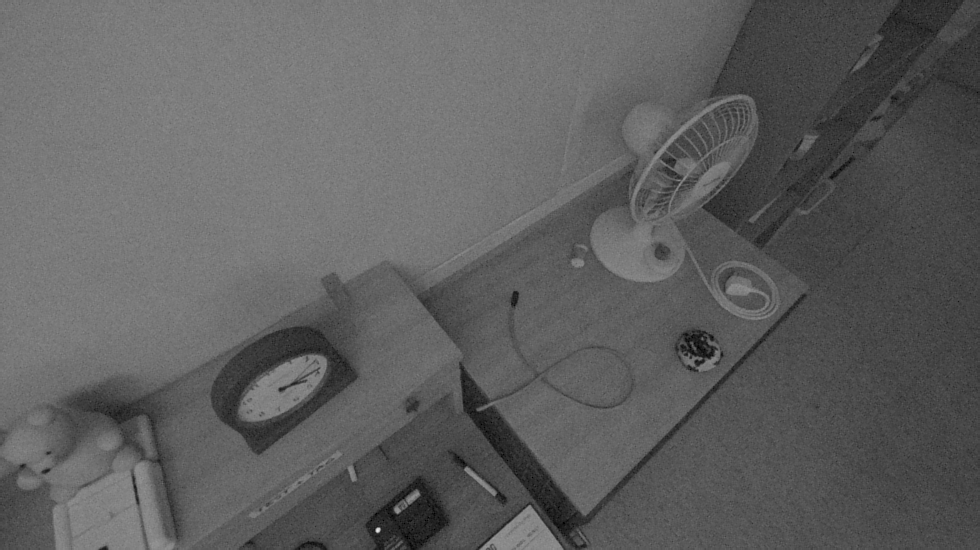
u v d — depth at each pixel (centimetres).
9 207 38.1
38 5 31.5
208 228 51.3
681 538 158.1
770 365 197.2
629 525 160.0
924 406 188.6
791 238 239.7
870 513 164.5
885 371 197.2
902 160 279.6
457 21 54.5
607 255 98.6
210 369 64.1
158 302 53.4
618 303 93.9
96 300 48.3
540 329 89.9
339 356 64.0
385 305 71.0
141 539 49.2
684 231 105.8
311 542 77.9
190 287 54.9
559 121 82.5
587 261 99.8
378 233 70.8
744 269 100.0
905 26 142.3
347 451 66.4
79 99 36.4
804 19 94.3
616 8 71.9
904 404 188.8
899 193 262.4
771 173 116.9
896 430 182.4
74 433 48.0
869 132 190.8
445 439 88.6
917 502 167.1
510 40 62.0
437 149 67.0
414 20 50.8
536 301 93.6
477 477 83.9
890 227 246.7
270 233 57.4
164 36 37.2
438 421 90.5
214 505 54.3
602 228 102.7
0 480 55.4
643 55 86.0
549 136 83.7
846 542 158.9
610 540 157.2
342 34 46.6
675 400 82.4
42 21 32.2
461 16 54.4
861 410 186.7
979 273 230.3
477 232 89.6
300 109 49.1
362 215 65.9
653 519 161.3
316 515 80.2
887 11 83.5
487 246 94.5
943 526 162.7
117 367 55.7
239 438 58.9
